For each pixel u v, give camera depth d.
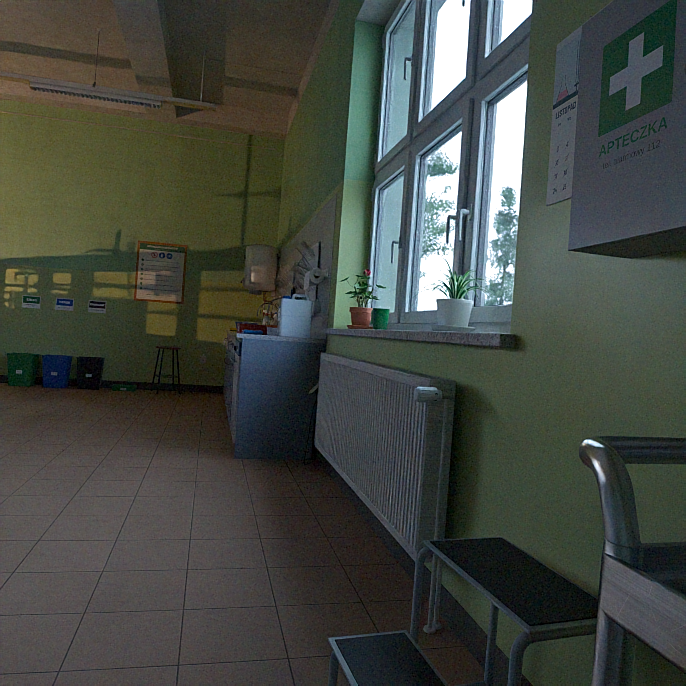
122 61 6.210
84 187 7.097
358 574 2.116
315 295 4.431
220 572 2.045
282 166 7.684
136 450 3.869
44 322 7.021
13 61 6.360
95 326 7.165
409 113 3.133
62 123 7.017
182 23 5.334
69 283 7.080
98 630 1.597
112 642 1.543
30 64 6.415
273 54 5.834
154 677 1.403
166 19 5.246
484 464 1.636
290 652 1.563
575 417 1.247
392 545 2.335
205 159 7.441
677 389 0.977
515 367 1.508
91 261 7.136
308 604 1.852
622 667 0.349
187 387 7.445
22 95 6.704
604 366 1.166
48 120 6.978
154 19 4.806
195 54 5.944
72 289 7.090
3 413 4.869
